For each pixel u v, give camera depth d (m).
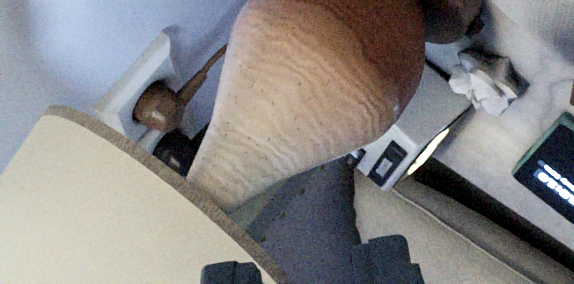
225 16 1.169
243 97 0.877
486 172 1.173
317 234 1.489
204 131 1.183
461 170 1.208
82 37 0.982
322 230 1.497
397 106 0.899
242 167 0.875
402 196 1.385
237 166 0.874
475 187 1.439
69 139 0.804
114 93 1.063
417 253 1.379
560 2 0.275
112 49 1.031
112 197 0.774
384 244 0.266
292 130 0.873
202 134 1.181
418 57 0.901
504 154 1.118
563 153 1.017
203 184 0.875
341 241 1.592
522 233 1.446
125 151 0.782
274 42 0.871
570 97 0.910
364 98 0.874
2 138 0.967
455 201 1.413
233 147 0.875
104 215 0.771
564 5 0.275
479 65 0.977
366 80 0.870
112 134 0.790
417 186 1.406
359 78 0.868
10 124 0.965
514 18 0.297
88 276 0.762
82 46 0.990
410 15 0.899
